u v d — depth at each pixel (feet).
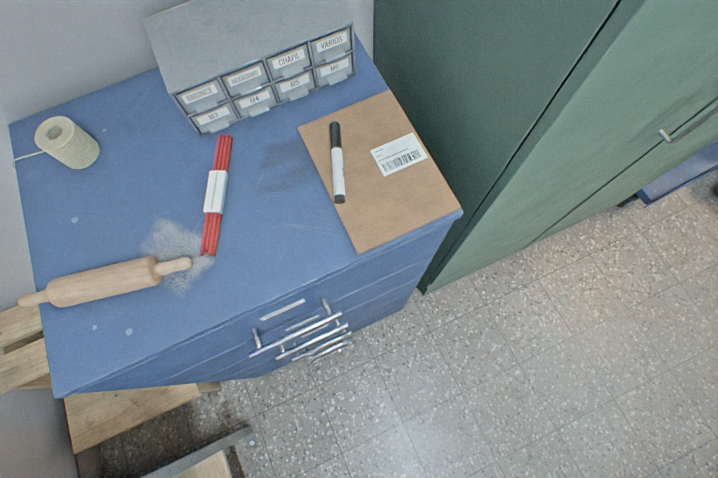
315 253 1.663
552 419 4.208
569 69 1.136
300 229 1.703
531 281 4.711
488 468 4.086
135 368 1.638
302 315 2.184
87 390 1.619
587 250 4.805
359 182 1.748
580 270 4.727
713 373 4.282
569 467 4.054
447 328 4.576
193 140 1.882
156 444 4.313
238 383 4.484
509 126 1.528
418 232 1.674
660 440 4.095
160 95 1.982
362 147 1.807
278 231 1.705
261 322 1.894
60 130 1.761
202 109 1.739
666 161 3.237
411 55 2.092
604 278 4.681
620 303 4.576
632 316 4.521
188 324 1.589
